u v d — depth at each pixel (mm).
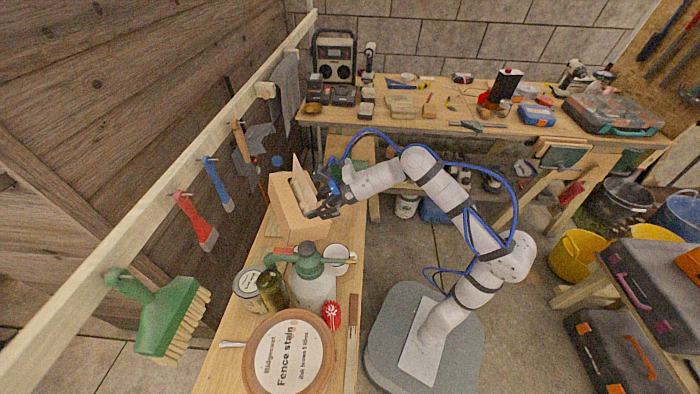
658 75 1315
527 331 1435
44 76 482
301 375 490
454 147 2438
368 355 1115
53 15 485
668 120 1255
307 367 499
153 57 714
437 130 1301
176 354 486
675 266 1056
